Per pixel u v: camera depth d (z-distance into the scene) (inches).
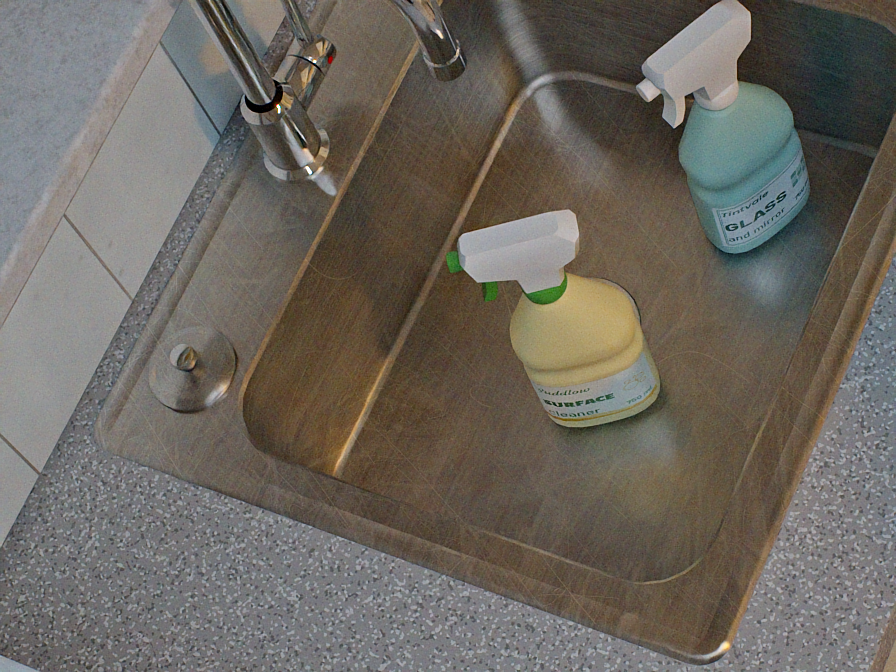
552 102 77.59
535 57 77.26
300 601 64.33
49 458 68.45
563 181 76.12
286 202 70.22
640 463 70.97
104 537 66.80
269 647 63.95
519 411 72.80
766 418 63.18
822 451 62.38
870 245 64.62
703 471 70.33
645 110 76.53
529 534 70.86
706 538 69.35
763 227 72.18
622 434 71.56
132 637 65.15
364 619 63.60
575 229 63.35
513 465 72.03
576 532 70.50
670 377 72.00
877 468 61.77
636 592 61.84
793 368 63.57
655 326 72.92
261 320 68.59
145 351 69.08
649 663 60.98
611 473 71.07
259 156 71.23
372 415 74.07
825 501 61.73
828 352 63.48
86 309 68.07
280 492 65.85
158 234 70.44
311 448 71.95
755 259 73.07
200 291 69.59
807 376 63.36
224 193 70.87
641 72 76.11
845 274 64.43
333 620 63.82
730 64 66.04
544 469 71.70
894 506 61.18
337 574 64.41
